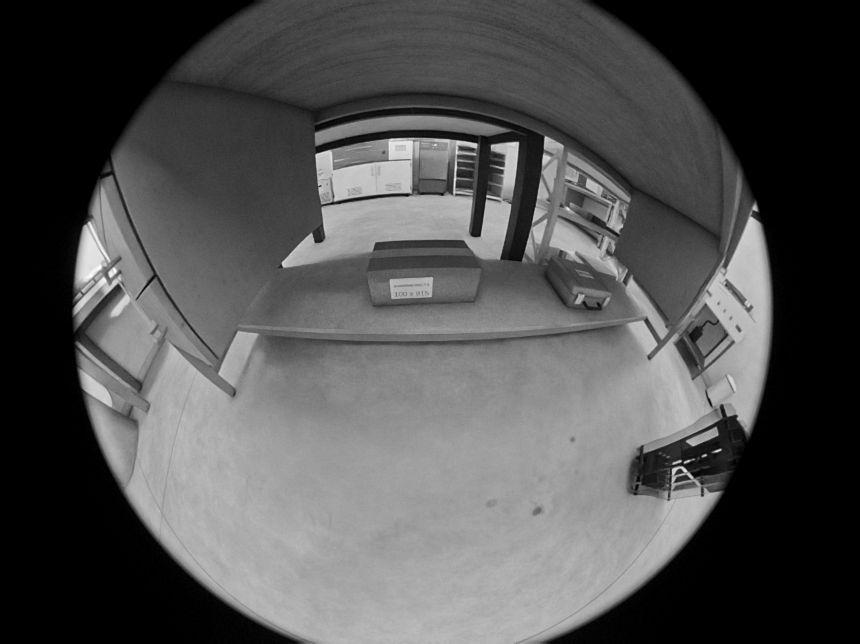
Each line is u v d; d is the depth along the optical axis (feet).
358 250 4.006
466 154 7.612
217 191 0.355
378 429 1.534
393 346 2.253
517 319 1.698
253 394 1.506
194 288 0.361
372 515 0.836
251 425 1.200
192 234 0.283
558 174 1.592
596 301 1.747
